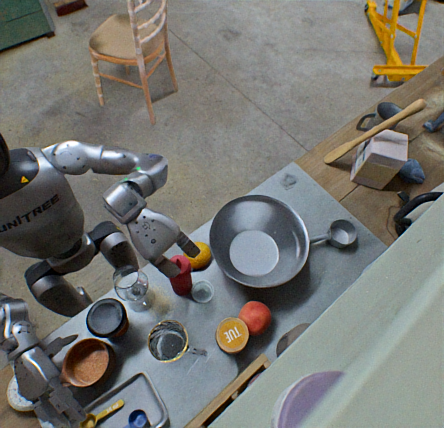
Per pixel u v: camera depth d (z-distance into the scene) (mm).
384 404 120
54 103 2269
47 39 2583
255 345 799
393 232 976
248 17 2899
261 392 383
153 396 732
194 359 776
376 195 1036
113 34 1893
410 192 1050
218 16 2877
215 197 1992
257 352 792
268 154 2178
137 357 770
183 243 626
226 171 2090
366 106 2458
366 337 421
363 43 2828
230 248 914
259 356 746
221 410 721
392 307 441
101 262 1753
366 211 1005
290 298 860
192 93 2403
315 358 405
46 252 853
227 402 729
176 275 678
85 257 1005
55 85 2351
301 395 298
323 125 2336
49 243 825
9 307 651
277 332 817
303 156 1092
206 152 2152
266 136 2252
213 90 2432
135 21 1616
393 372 125
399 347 130
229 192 2016
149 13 2832
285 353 406
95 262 1751
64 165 710
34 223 724
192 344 791
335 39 2829
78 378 729
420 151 1137
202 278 870
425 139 1165
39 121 2185
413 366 127
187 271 712
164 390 741
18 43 2539
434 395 122
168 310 825
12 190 662
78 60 2491
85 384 681
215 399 700
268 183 1029
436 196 797
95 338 784
